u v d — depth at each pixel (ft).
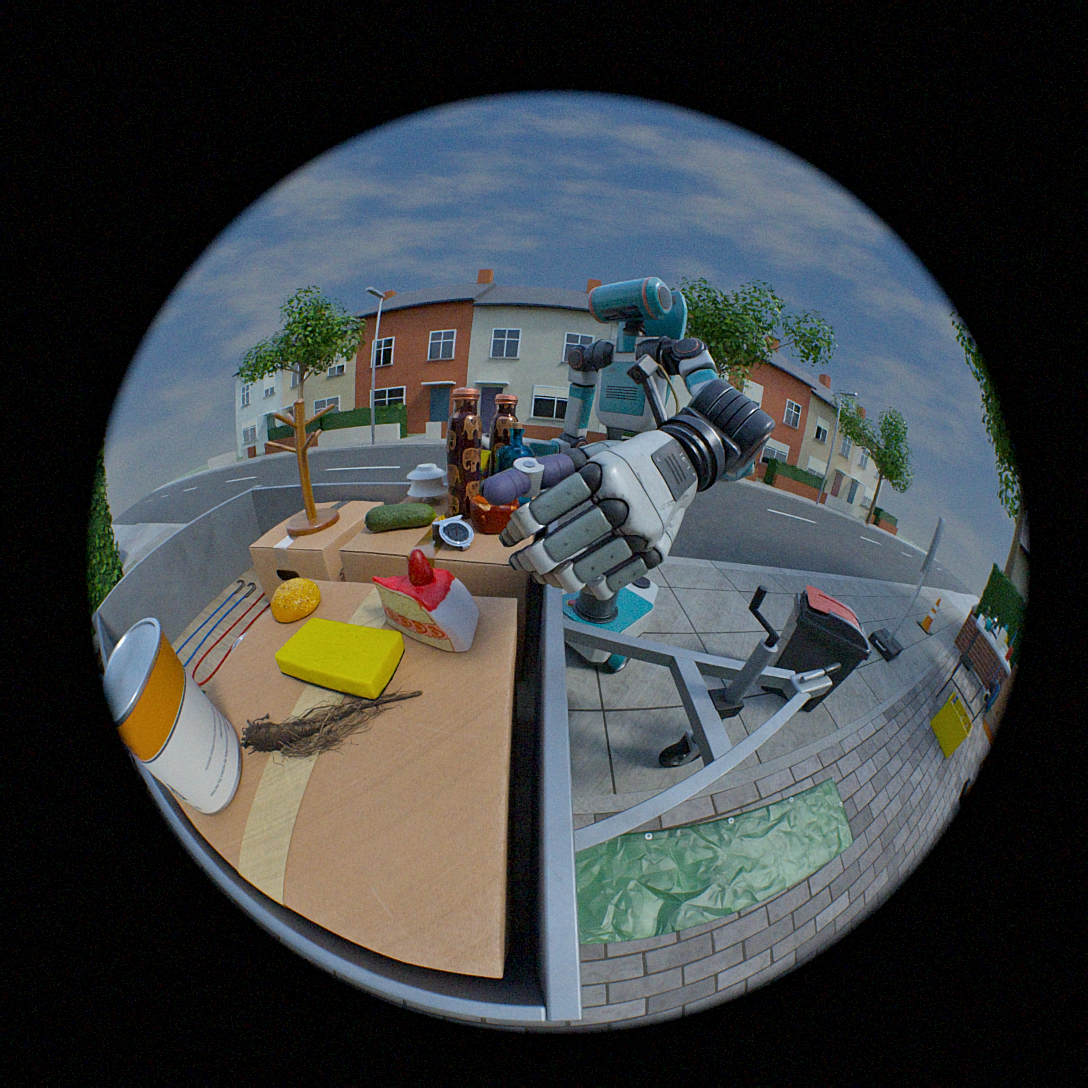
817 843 1.151
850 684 3.307
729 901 0.965
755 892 0.949
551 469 0.503
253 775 0.295
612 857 1.648
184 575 1.249
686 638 4.539
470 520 1.877
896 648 3.649
